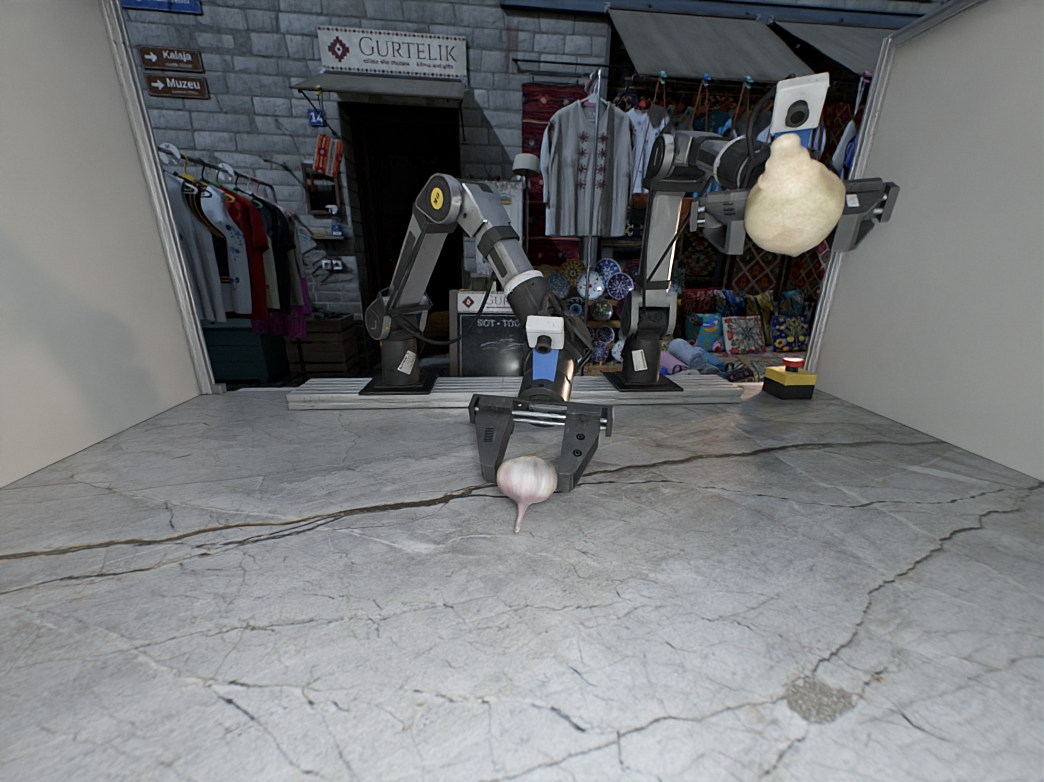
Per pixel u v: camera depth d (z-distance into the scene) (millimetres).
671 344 3153
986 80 617
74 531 428
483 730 254
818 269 4077
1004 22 596
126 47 660
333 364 3489
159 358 736
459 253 8625
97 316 624
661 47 2866
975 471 581
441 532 433
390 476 540
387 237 8382
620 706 269
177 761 238
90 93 621
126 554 396
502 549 410
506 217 566
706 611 342
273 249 2525
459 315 2043
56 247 568
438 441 644
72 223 590
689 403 828
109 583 362
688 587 367
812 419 759
